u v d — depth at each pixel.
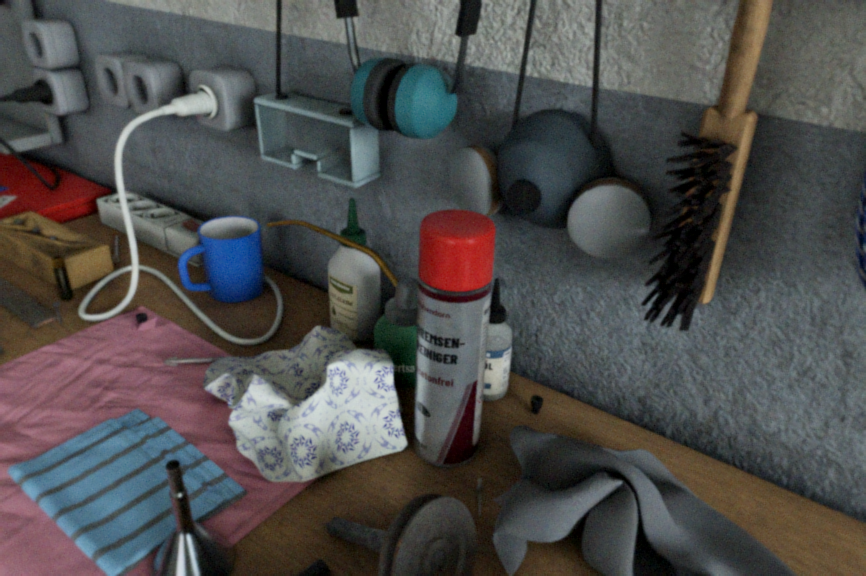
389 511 0.596
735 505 0.616
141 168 1.128
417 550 0.485
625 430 0.702
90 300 0.896
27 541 0.554
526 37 0.604
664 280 0.572
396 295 0.731
